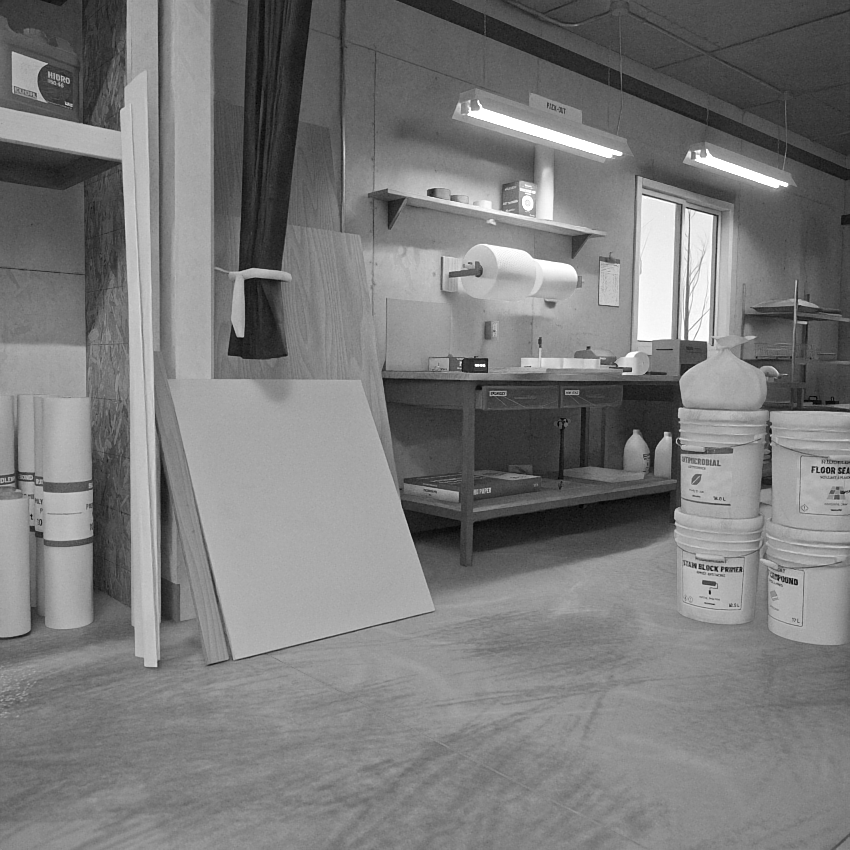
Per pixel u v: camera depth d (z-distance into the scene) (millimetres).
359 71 4009
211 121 2788
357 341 3747
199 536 2532
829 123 6789
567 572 3578
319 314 3637
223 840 1511
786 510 2714
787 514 2711
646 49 5296
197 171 2764
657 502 5566
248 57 2825
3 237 3001
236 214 3471
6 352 3031
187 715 2052
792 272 7174
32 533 2939
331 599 2722
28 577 2633
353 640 2639
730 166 5527
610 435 5536
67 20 3106
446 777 1758
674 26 4940
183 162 2730
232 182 3480
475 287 4362
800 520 2676
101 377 3101
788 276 7128
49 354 3131
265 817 1591
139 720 2019
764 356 6633
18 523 2586
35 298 3087
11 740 1902
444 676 2339
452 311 4508
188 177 2744
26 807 1614
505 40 4611
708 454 2846
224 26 3528
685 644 2646
